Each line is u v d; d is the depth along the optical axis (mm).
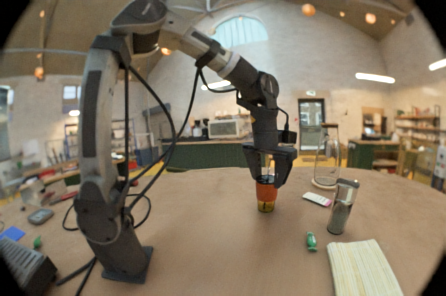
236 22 4687
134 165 4347
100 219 113
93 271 123
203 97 5983
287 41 3954
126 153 201
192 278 160
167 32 146
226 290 138
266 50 4400
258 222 296
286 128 329
